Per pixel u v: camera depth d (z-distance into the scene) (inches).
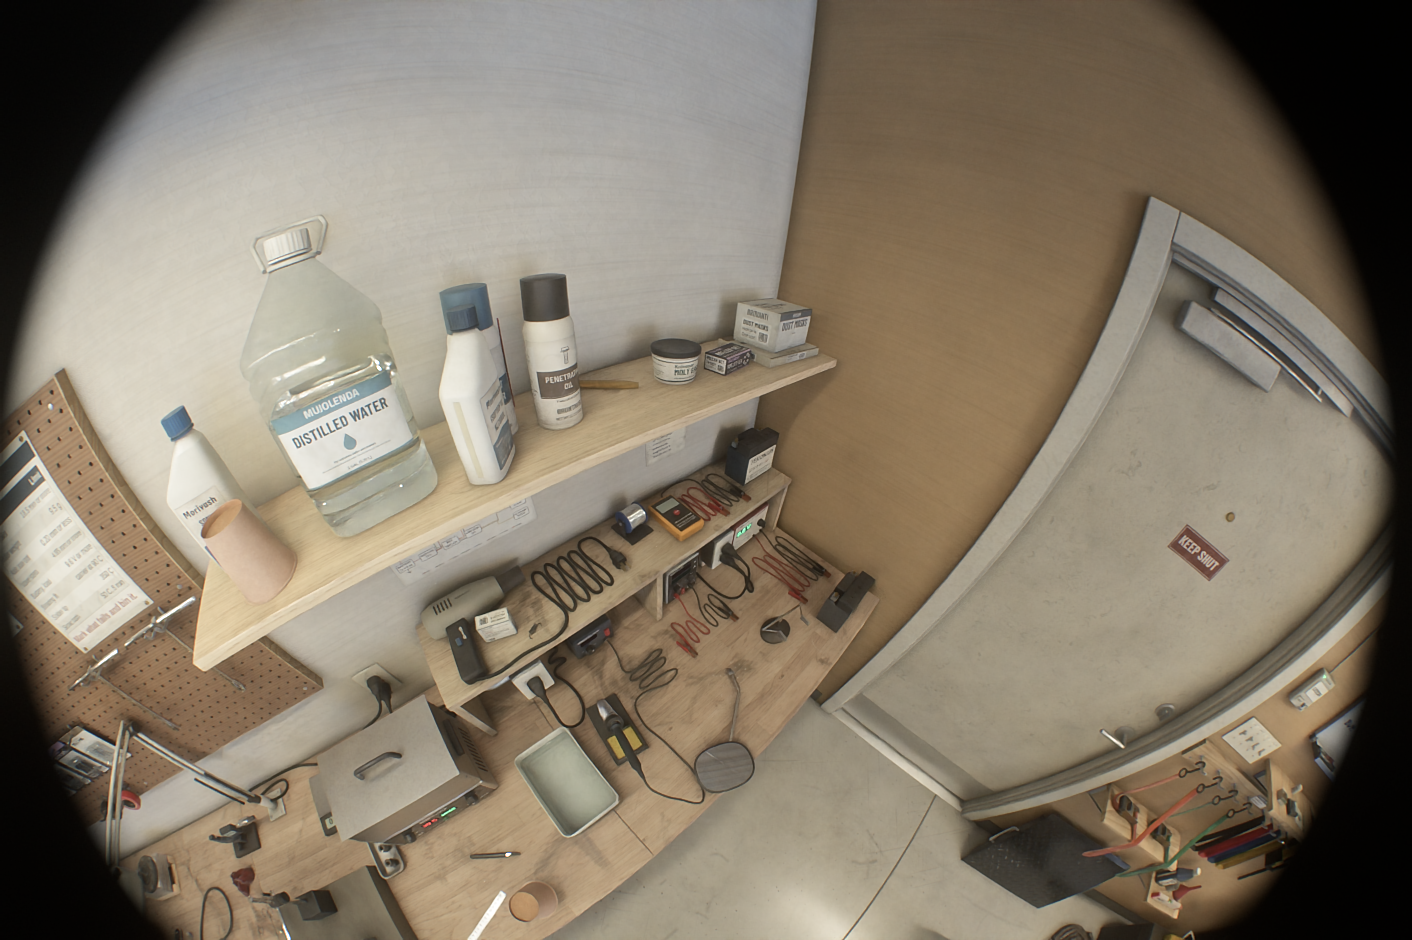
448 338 13.96
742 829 44.90
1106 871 18.86
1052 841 26.82
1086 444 21.10
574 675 31.44
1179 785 13.63
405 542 12.16
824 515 43.99
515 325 19.52
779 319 26.73
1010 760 35.62
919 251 23.81
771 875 39.04
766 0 13.80
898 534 37.08
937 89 15.38
